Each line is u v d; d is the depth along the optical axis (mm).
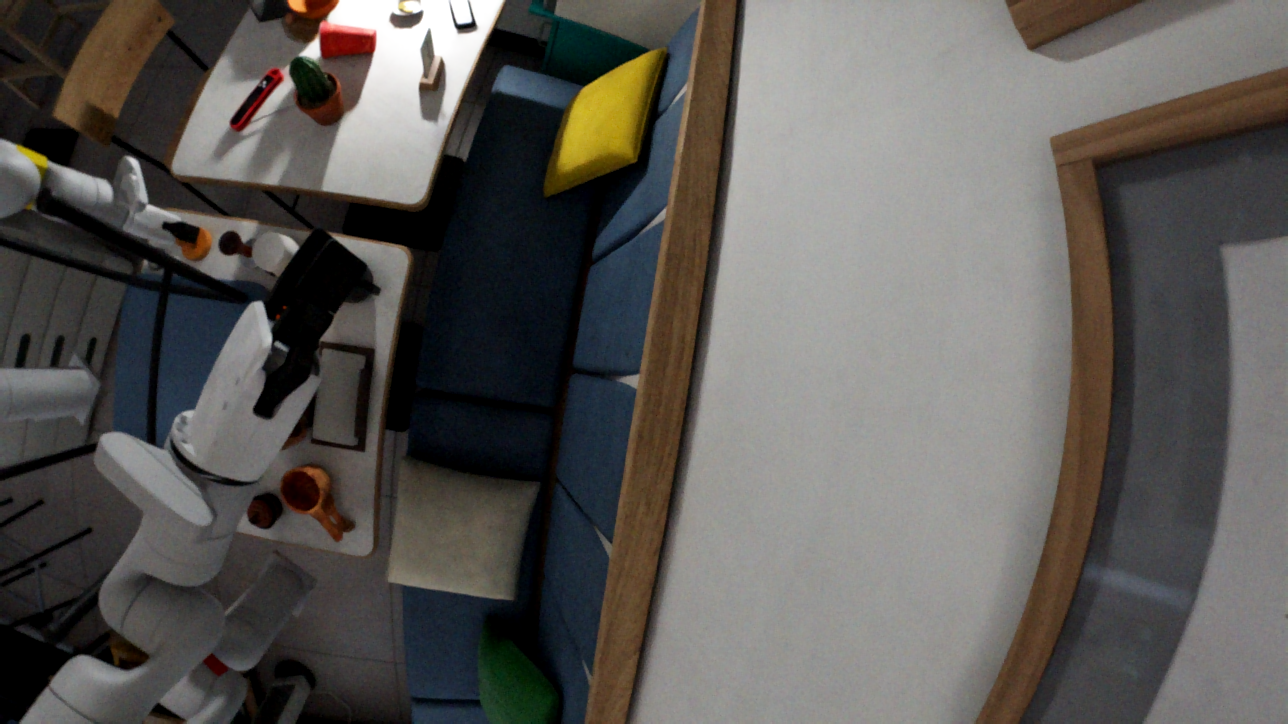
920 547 212
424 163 595
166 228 316
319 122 492
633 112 709
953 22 200
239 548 945
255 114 446
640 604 525
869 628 229
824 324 341
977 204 203
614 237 833
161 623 124
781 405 381
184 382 418
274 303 196
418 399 855
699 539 474
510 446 941
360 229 1123
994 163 188
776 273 420
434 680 845
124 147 395
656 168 682
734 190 534
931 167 238
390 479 1205
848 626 246
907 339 255
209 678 227
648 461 523
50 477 534
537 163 940
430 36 494
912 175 256
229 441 150
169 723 456
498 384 927
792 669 281
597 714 502
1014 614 141
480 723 891
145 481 107
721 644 382
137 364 371
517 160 919
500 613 928
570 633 712
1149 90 84
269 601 403
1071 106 130
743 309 473
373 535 578
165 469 124
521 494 880
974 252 206
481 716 893
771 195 445
